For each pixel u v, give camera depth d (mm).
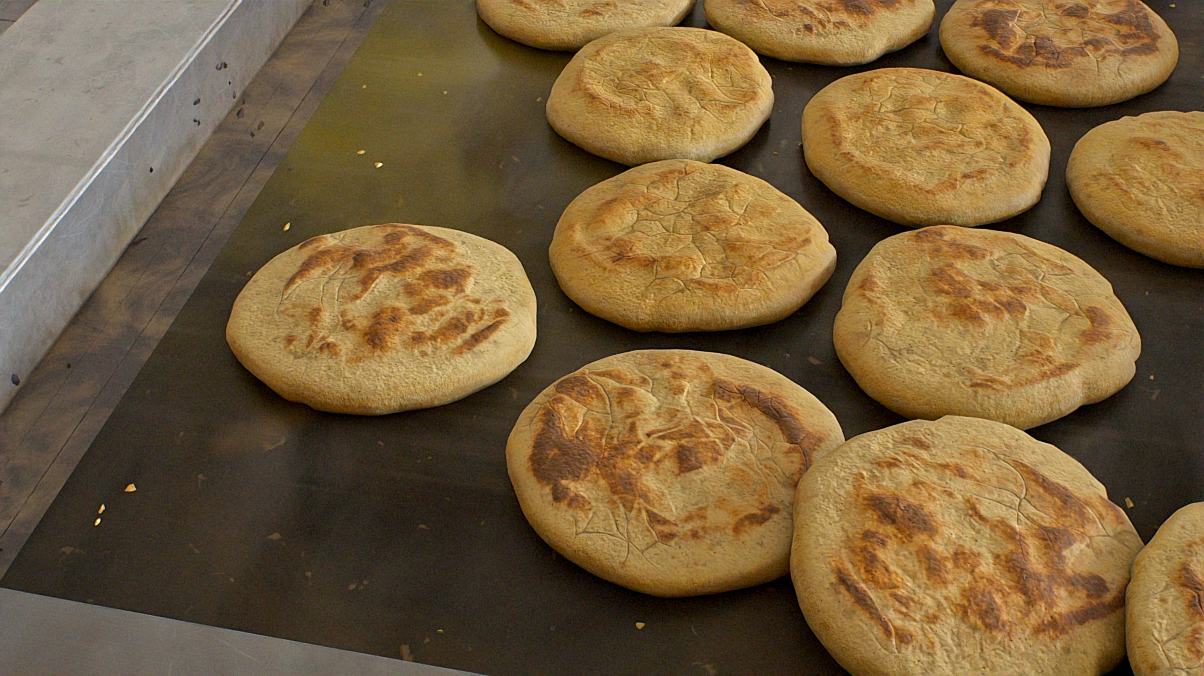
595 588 421
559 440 445
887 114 579
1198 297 520
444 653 404
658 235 520
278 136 612
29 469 466
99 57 578
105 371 501
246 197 578
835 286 525
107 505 445
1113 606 397
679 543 417
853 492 415
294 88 640
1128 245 536
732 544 418
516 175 577
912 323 483
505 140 596
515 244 544
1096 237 547
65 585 421
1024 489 422
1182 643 378
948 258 508
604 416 454
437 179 575
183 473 455
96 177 521
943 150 561
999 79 614
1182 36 661
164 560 429
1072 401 465
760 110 591
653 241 518
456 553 431
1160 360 495
